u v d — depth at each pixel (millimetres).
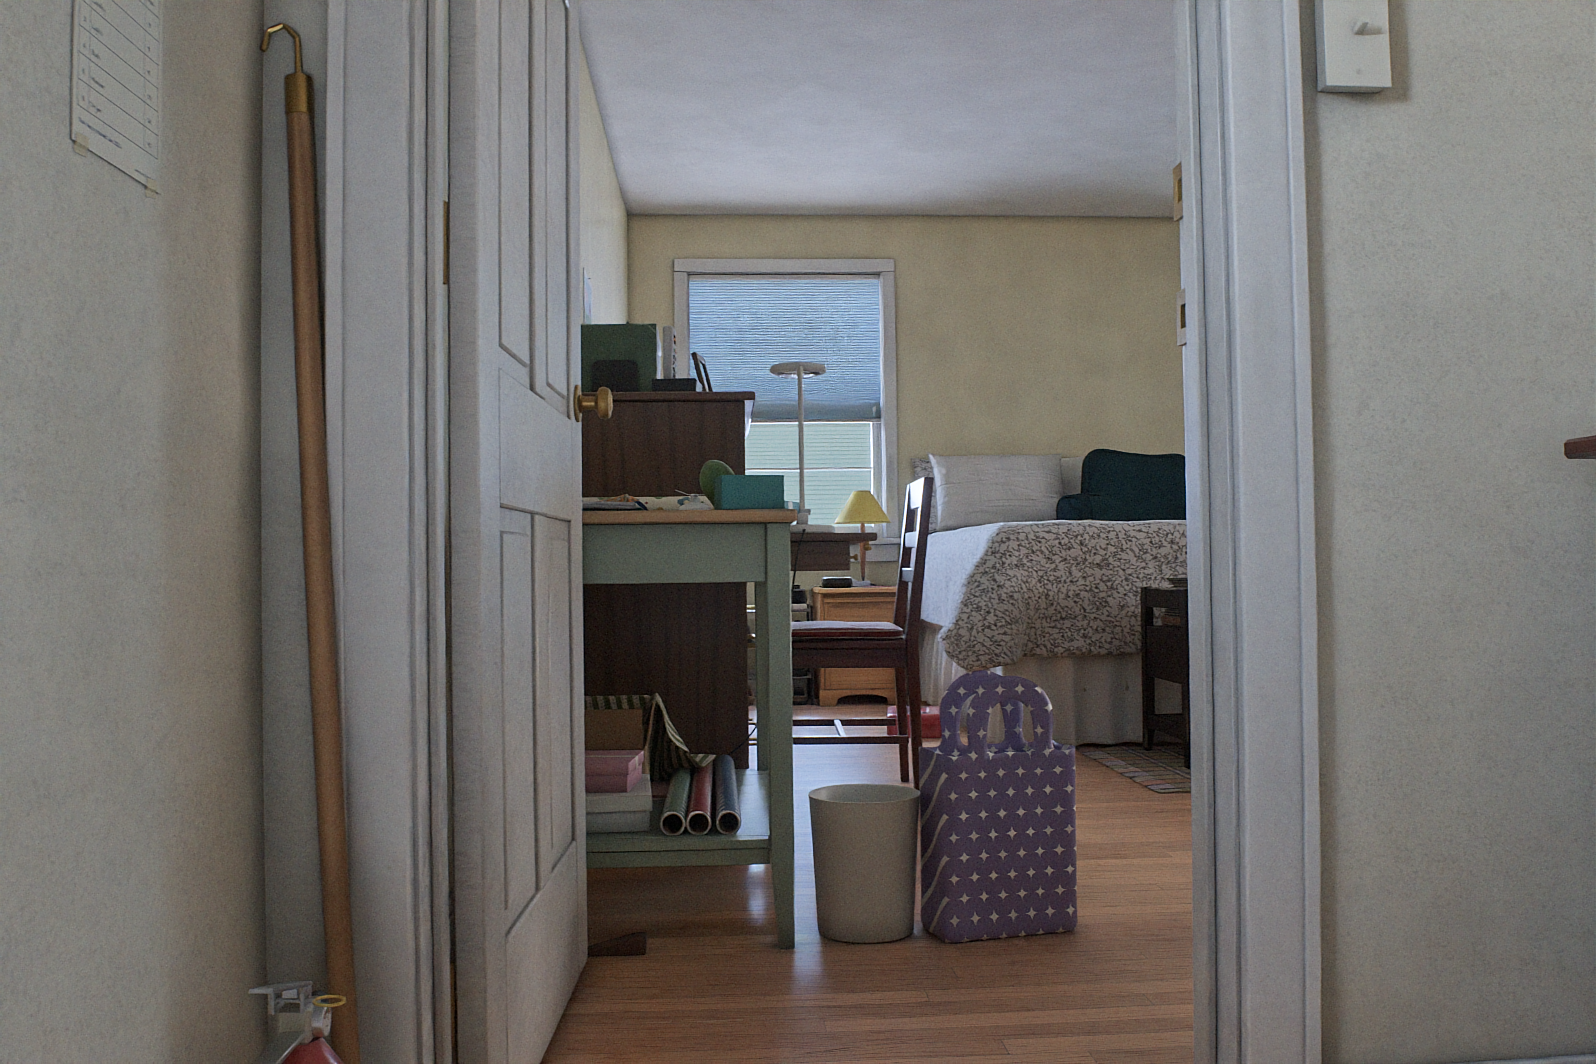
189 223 1114
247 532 1250
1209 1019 1385
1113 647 4666
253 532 1267
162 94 1056
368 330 1279
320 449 1257
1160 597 4413
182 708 1090
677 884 2776
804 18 4317
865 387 6812
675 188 6270
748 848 2307
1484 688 1360
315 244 1275
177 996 1064
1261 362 1332
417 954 1288
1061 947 2280
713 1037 1867
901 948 2292
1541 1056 1356
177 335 1088
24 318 841
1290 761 1325
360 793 1269
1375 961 1347
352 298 1279
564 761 2011
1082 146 5698
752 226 6771
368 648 1273
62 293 891
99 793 937
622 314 6315
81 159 918
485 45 1471
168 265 1070
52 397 877
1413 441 1361
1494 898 1356
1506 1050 1353
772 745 2303
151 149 1032
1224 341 1352
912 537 3852
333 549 1268
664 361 3257
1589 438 1291
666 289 6737
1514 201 1374
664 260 6740
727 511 2296
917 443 6798
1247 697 1324
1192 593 1423
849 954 2261
